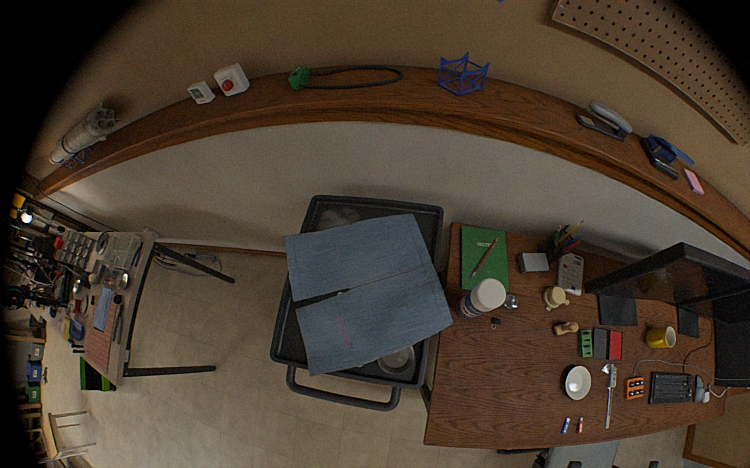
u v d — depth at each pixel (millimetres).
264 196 761
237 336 1352
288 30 290
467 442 570
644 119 323
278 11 242
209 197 764
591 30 195
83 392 1146
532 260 651
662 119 294
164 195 725
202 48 276
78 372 1191
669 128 303
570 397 592
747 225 337
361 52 359
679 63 153
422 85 365
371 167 584
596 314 651
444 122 402
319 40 324
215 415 1223
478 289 462
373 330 548
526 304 658
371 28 301
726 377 505
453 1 231
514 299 641
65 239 530
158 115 401
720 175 310
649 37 148
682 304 543
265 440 1203
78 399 1117
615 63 241
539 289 668
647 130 344
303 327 560
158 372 825
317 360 531
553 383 604
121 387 1210
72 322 598
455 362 621
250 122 411
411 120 409
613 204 499
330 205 643
